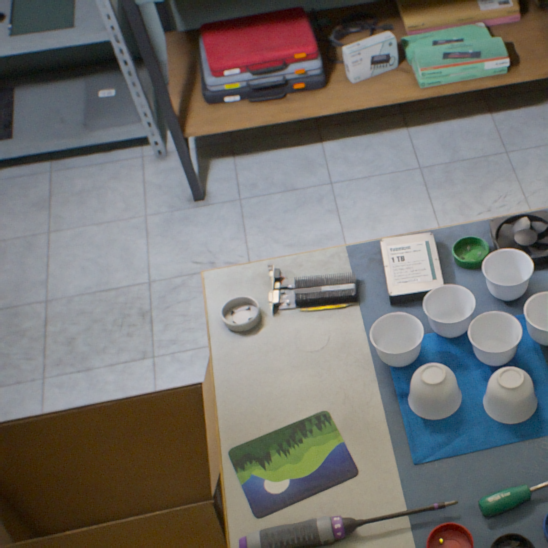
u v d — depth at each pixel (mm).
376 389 1553
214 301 1680
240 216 2945
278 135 3182
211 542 1777
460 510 1409
